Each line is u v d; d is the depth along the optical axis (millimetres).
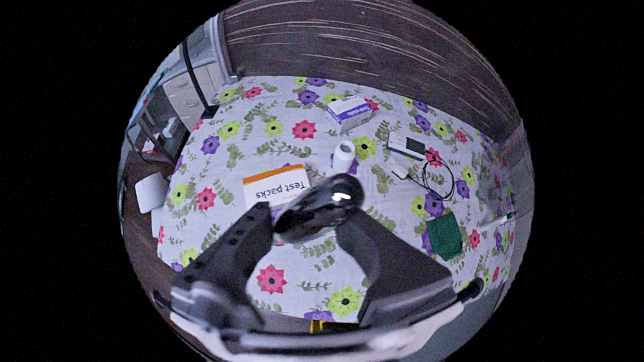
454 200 479
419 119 577
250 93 569
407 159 512
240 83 591
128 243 858
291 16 340
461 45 258
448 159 529
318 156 493
